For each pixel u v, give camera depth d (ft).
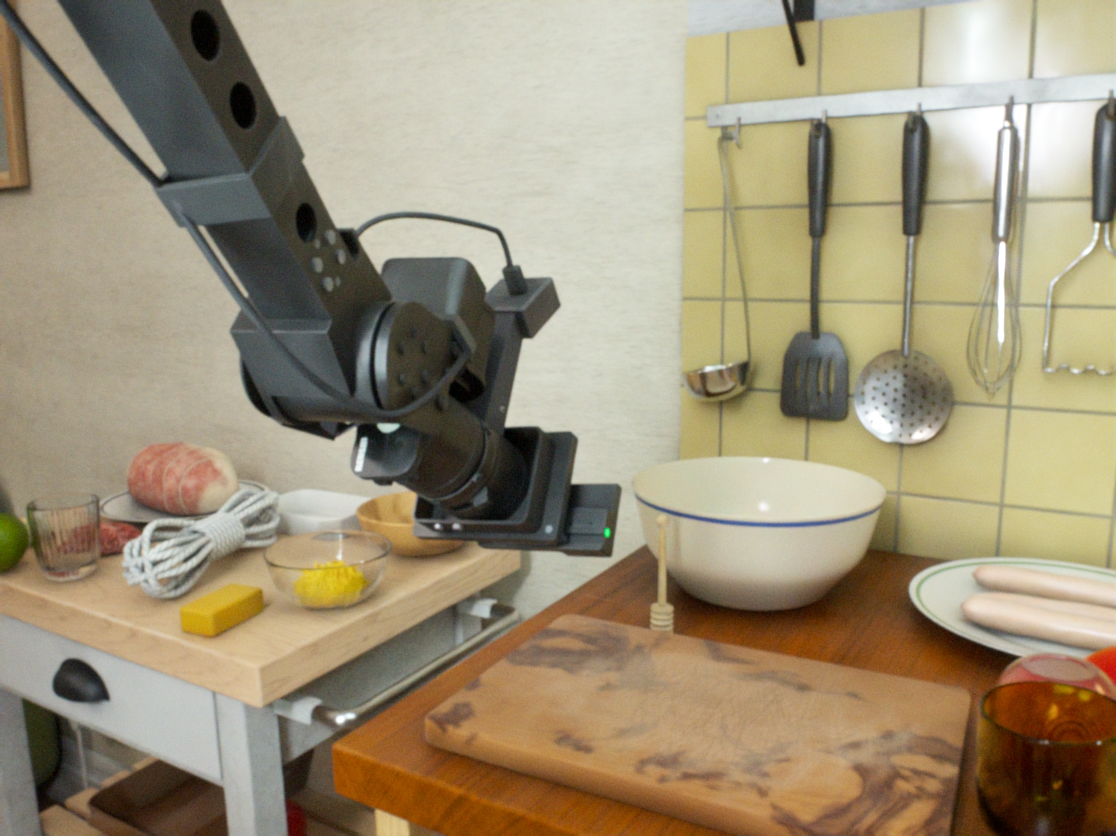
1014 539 3.132
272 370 1.273
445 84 4.072
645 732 1.951
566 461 1.773
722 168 3.290
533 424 4.111
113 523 3.849
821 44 3.205
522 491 1.768
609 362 3.866
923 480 3.260
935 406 3.138
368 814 4.216
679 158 3.569
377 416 1.259
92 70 5.336
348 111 4.379
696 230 3.552
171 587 3.199
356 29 4.280
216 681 2.828
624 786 1.779
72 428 5.998
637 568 3.189
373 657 3.516
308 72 4.472
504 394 1.792
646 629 2.508
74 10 0.869
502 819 1.791
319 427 1.530
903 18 3.055
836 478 3.141
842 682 2.173
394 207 4.325
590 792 1.822
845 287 3.297
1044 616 2.460
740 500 3.314
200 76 0.925
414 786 1.903
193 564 3.187
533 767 1.879
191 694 3.029
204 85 0.932
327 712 2.905
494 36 3.906
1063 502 3.034
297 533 3.994
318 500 4.380
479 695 2.127
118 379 5.649
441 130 4.120
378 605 3.205
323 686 3.281
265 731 2.990
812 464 3.222
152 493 4.268
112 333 5.610
